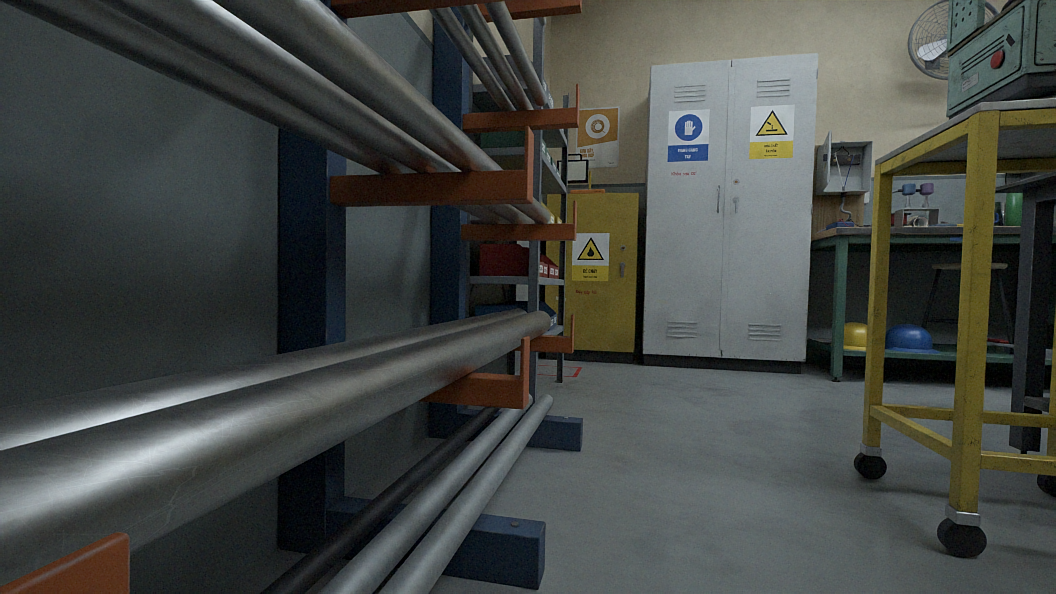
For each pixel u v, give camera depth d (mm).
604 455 1417
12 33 493
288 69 462
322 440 399
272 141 852
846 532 994
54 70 530
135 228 621
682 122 2914
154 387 374
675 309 2957
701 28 3346
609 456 1410
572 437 1447
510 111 1464
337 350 604
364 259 1156
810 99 2761
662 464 1355
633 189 3479
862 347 2653
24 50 503
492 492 891
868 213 3161
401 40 1308
